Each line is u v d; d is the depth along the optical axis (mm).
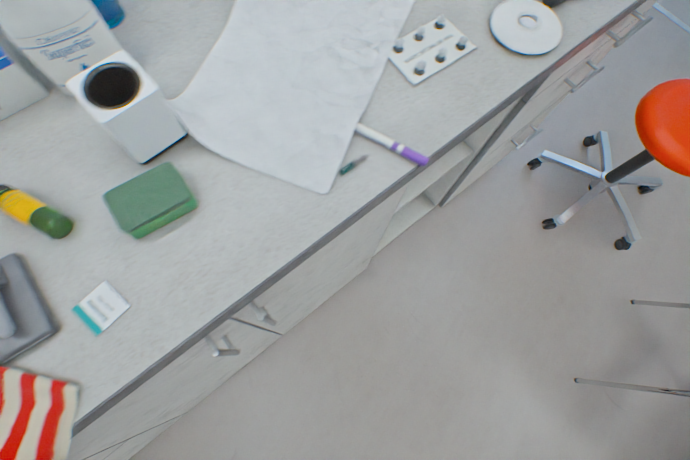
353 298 1336
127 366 398
